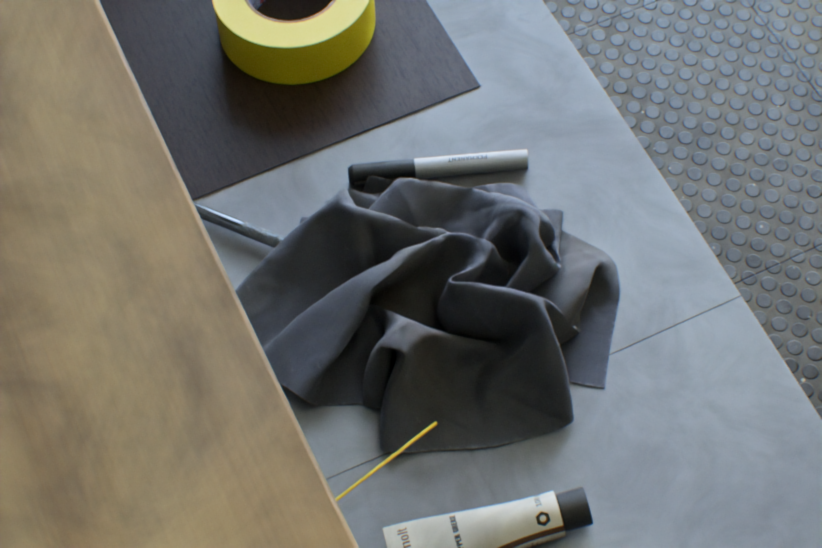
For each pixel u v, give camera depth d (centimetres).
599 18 250.1
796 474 111.6
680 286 120.0
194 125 129.3
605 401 115.3
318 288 120.3
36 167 55.0
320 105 129.8
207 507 48.2
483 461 113.2
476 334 116.6
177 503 48.3
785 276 224.5
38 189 54.5
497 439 113.8
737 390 115.3
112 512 48.2
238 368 50.6
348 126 128.6
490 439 113.8
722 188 232.7
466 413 114.9
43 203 54.2
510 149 127.1
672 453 112.9
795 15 249.4
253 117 129.4
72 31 58.2
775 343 219.0
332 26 127.9
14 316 51.9
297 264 120.1
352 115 129.2
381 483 112.6
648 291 119.9
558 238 121.6
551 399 113.4
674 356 116.9
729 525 109.9
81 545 47.7
